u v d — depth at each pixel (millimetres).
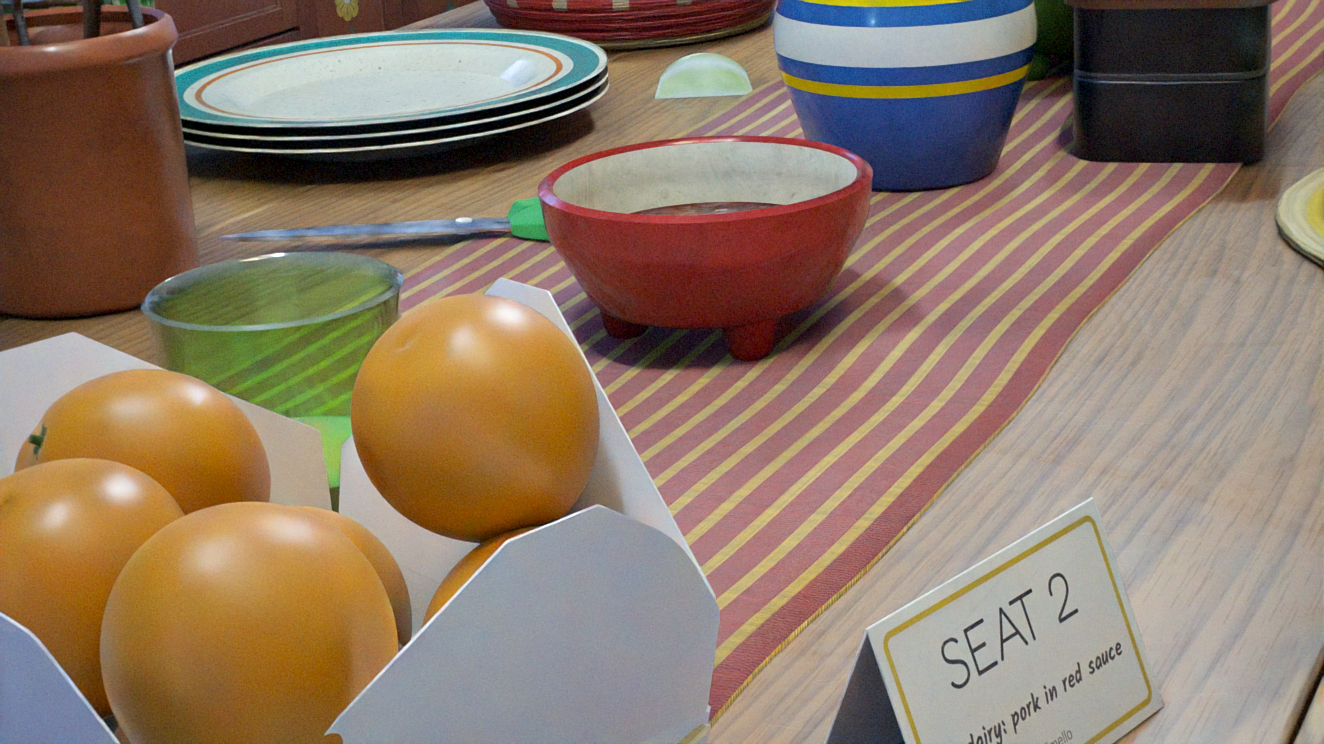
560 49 1263
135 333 899
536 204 1011
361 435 424
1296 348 801
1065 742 523
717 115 1211
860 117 1014
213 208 1088
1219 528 653
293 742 348
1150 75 1043
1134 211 978
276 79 1265
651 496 436
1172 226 952
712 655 423
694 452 730
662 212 881
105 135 901
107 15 967
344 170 1148
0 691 387
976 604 511
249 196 1107
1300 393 757
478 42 1304
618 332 848
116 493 408
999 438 733
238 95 1227
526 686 383
